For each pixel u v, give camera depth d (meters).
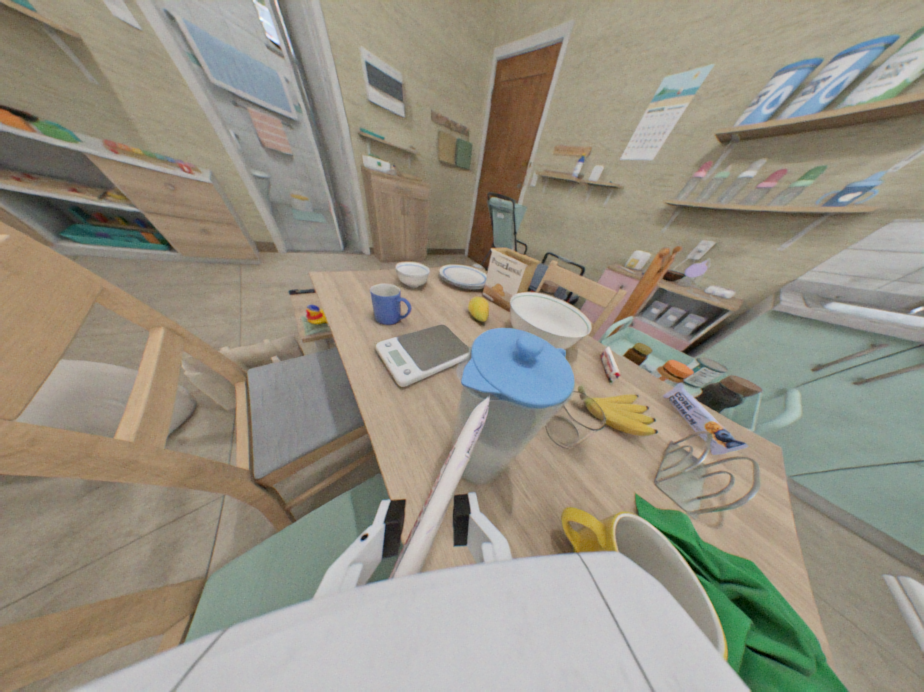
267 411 0.618
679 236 1.659
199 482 0.432
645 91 1.660
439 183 2.887
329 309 0.593
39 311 0.373
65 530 0.752
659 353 0.917
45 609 0.667
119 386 0.814
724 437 0.454
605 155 1.883
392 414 0.386
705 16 1.470
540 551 0.284
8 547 0.733
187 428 0.955
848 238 1.288
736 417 0.689
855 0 1.231
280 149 3.443
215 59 2.936
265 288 1.807
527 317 0.738
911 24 1.176
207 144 1.836
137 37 1.596
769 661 0.261
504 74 2.433
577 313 0.675
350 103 2.082
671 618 0.082
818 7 1.275
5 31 1.499
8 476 0.832
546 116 2.172
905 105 1.109
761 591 0.284
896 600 0.371
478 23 2.340
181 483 0.413
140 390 0.425
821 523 1.230
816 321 1.073
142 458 0.360
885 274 1.261
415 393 0.431
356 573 0.090
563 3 1.949
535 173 2.382
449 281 0.856
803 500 1.301
